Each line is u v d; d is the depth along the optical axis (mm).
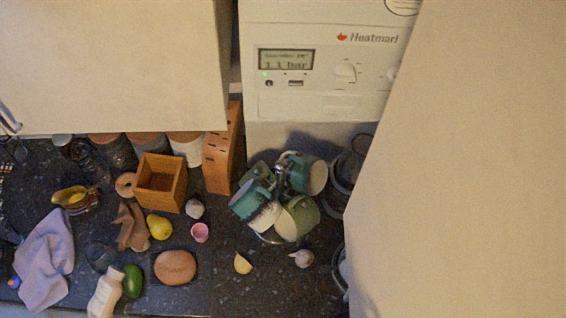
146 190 1280
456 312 322
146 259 1313
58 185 1411
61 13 612
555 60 198
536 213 221
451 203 344
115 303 1181
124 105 830
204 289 1280
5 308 1265
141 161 1322
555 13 193
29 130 888
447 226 351
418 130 424
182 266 1265
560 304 190
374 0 647
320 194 1432
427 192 400
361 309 665
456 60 328
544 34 206
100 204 1372
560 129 198
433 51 376
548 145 209
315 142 1339
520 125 239
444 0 342
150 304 1251
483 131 288
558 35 193
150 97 813
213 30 672
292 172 1175
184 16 642
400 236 481
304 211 1195
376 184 591
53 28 637
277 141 1330
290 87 831
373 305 591
